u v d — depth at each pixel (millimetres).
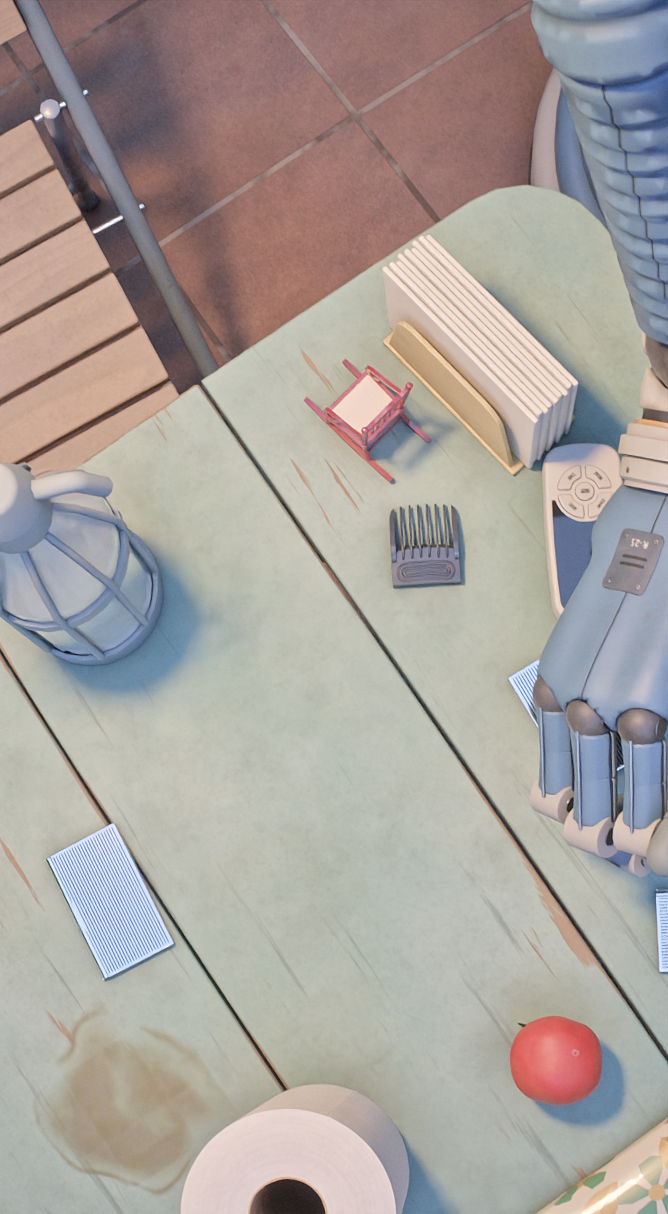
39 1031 1260
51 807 1291
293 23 2210
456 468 1316
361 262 2138
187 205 2171
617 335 1327
